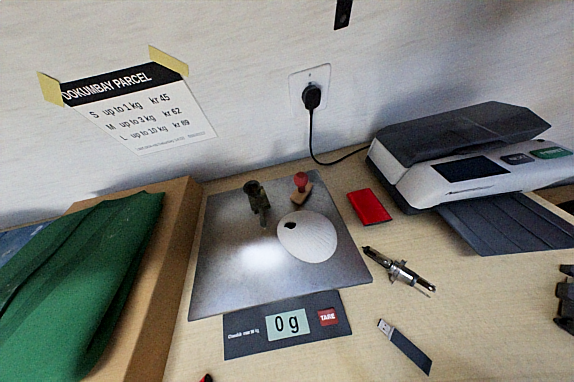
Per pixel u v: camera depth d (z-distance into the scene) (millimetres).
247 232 292
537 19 276
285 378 202
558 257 228
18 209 447
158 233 297
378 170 337
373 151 338
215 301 233
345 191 350
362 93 321
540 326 196
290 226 269
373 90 320
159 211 323
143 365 207
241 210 325
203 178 456
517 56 318
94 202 392
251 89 281
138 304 227
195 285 253
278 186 346
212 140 354
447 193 220
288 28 225
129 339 205
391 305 224
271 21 217
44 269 248
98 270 221
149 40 215
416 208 271
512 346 190
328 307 216
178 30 212
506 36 287
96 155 344
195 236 353
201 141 350
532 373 179
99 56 222
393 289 234
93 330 186
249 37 226
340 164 402
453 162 231
